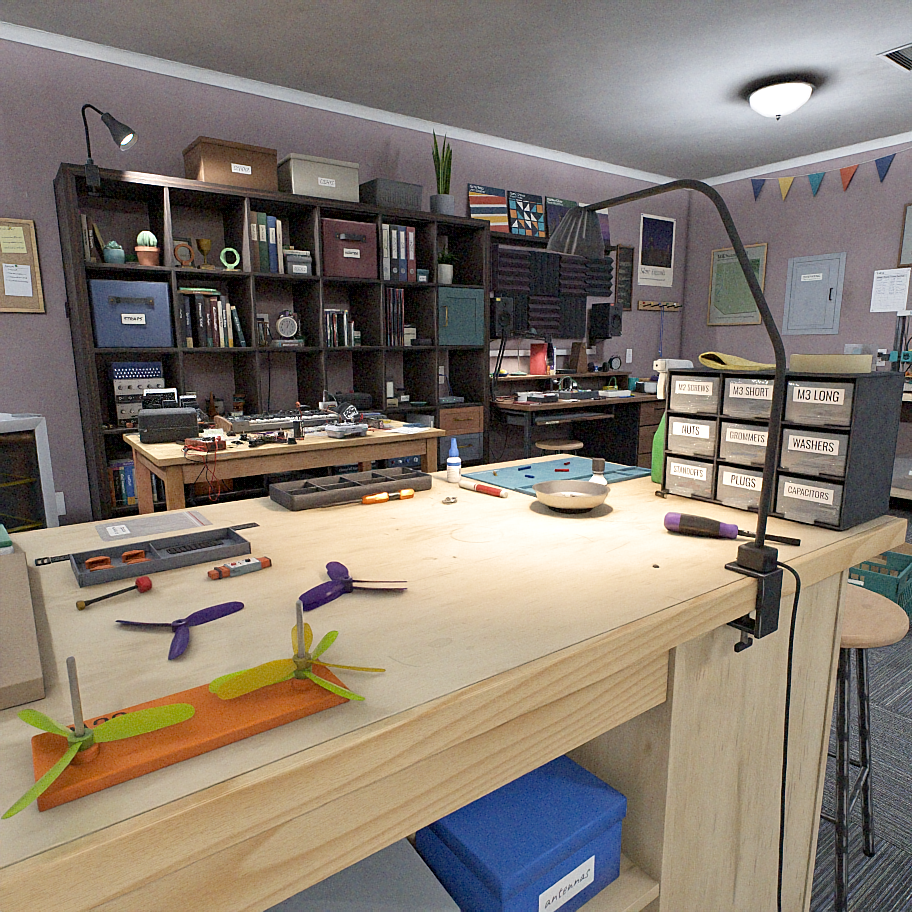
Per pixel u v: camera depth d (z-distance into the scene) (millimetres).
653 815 764
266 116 3350
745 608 684
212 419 3149
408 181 3887
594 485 1015
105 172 2610
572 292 4764
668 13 2605
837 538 831
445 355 4237
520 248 4470
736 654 796
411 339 3720
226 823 369
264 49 2906
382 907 610
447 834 711
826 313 4662
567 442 4276
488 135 4114
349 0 2494
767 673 853
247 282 3063
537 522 911
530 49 2919
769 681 860
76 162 2900
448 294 3676
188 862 359
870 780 1354
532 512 965
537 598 641
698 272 5467
